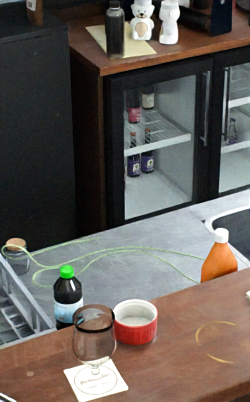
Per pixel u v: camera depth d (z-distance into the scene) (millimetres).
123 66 3518
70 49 3686
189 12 3788
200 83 3719
